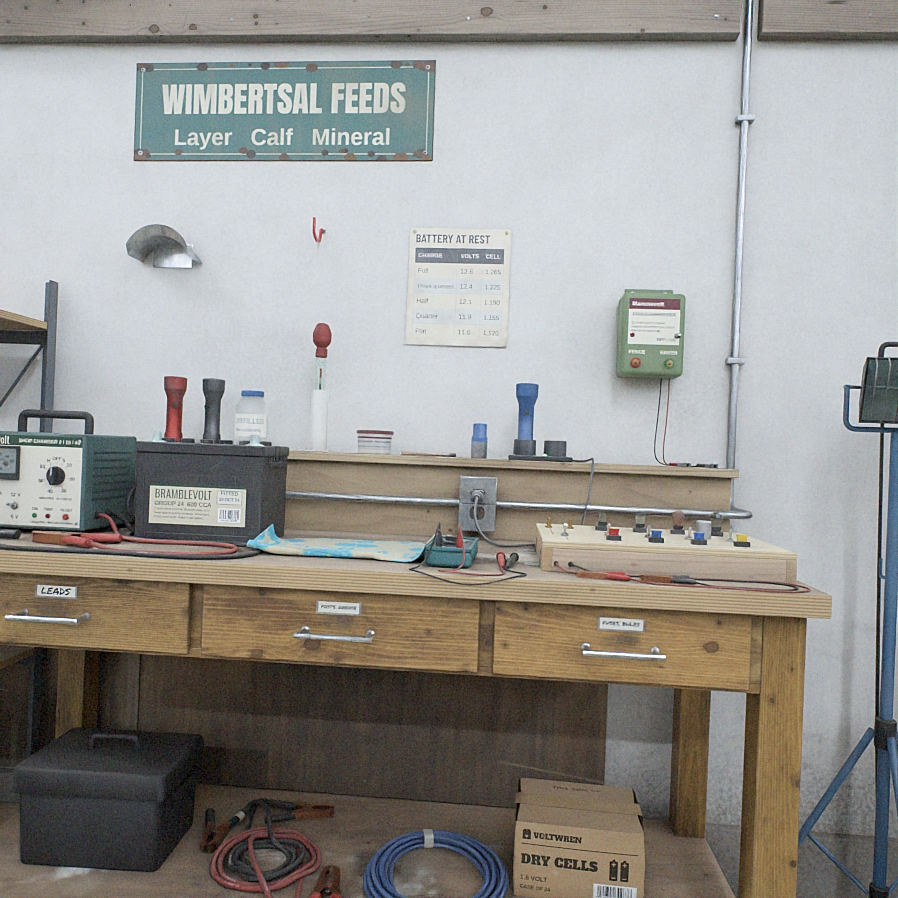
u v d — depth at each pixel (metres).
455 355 1.834
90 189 1.912
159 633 1.231
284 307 1.869
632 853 1.395
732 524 1.779
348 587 1.179
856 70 1.761
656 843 1.640
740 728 1.776
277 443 1.869
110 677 1.892
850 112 1.761
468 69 1.835
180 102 1.890
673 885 1.481
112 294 1.906
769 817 1.165
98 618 1.239
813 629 1.763
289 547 1.294
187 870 1.465
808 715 1.763
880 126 1.756
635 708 1.796
